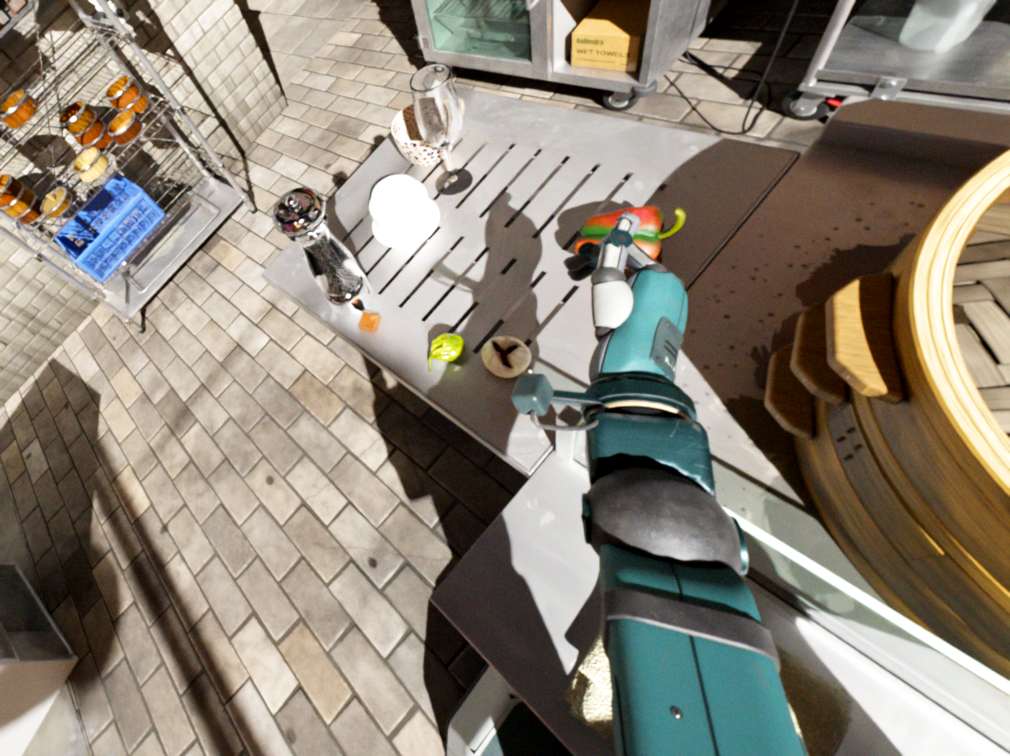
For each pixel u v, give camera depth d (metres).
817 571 0.330
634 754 0.218
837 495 0.399
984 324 0.309
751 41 1.557
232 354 1.923
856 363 0.328
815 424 0.421
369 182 0.895
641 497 0.292
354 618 1.272
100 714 1.459
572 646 0.462
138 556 1.671
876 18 1.223
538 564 0.504
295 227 0.601
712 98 1.523
